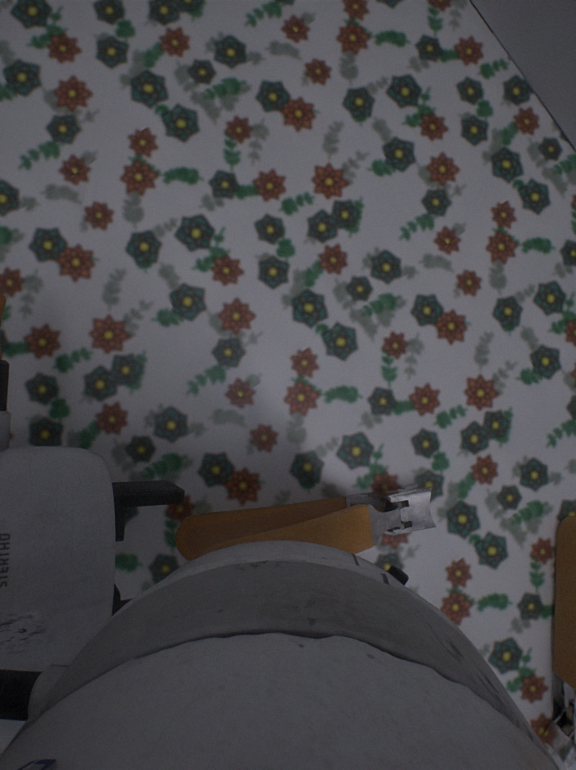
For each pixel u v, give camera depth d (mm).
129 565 215
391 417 231
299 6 232
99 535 142
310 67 232
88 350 216
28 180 215
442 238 237
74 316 216
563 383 242
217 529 213
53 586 132
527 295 241
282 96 230
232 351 223
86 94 219
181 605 63
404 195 235
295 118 230
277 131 229
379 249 233
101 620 142
